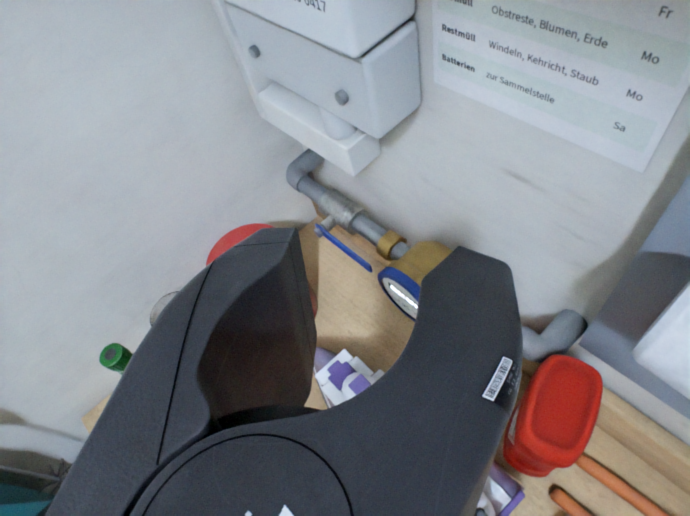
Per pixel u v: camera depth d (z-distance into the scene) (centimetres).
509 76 26.7
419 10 28.5
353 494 7.6
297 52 33.2
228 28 41.8
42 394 53.7
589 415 32.6
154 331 10.8
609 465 44.8
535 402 33.8
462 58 28.4
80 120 39.3
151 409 9.2
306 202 66.3
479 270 12.5
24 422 54.3
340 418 8.7
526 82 26.1
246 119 50.9
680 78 19.9
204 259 58.9
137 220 48.8
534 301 42.5
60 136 39.0
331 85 32.9
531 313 44.4
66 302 48.7
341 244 47.9
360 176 52.2
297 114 44.7
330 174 58.7
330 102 34.7
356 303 60.1
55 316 48.8
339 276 62.8
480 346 9.9
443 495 7.5
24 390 51.6
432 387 9.0
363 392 9.1
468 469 7.8
